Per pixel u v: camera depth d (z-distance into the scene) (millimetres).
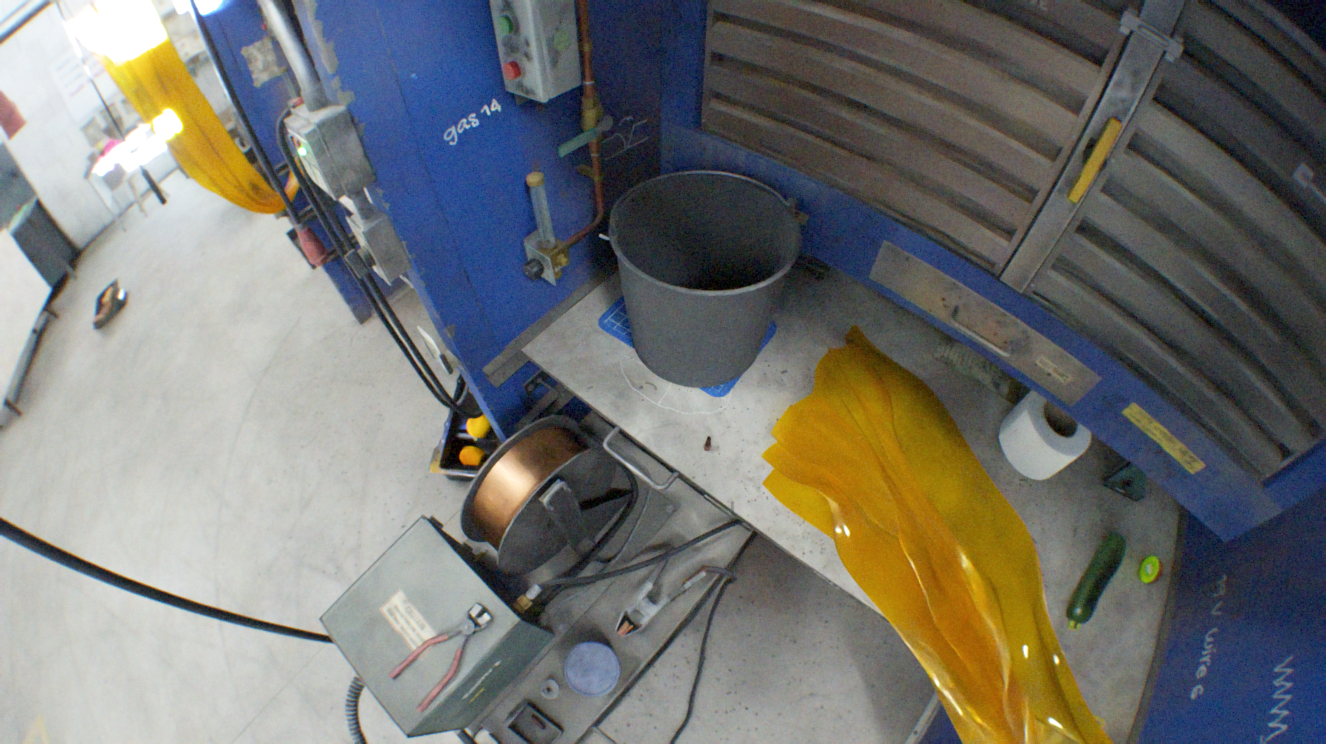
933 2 463
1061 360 648
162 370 2002
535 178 676
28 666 903
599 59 693
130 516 1511
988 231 636
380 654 616
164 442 1751
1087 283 591
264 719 1163
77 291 2491
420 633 640
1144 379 558
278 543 1545
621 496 995
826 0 583
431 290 699
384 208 564
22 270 1813
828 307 1006
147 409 1853
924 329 979
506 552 761
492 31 524
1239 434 458
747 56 698
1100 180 462
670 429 845
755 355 893
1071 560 689
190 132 3044
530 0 449
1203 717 369
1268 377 405
